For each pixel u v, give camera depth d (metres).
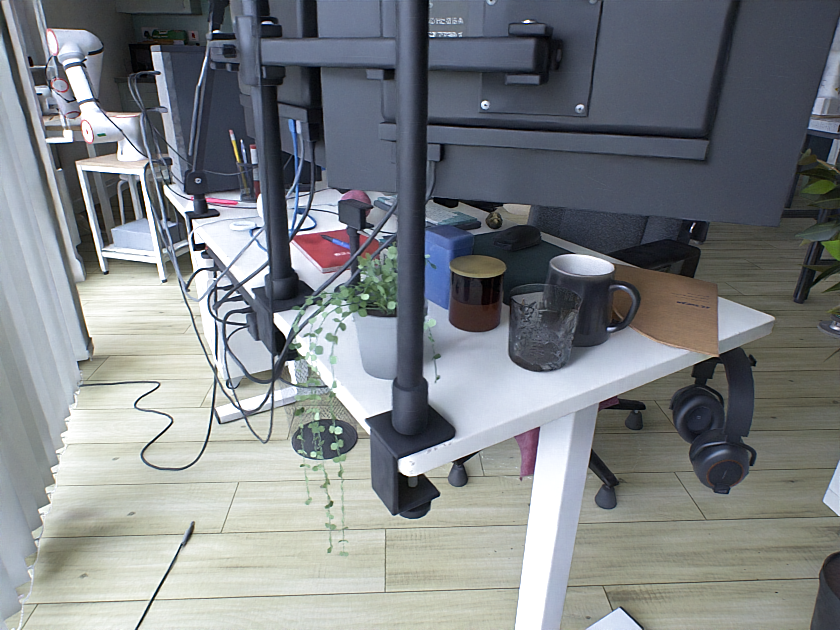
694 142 0.569
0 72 1.744
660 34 0.542
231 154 1.484
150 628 1.207
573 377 0.675
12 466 1.323
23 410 1.443
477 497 1.577
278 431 1.841
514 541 1.436
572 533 0.875
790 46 0.538
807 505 1.565
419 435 0.555
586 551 1.409
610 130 0.592
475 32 0.593
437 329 0.788
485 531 1.465
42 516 1.493
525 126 0.618
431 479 1.641
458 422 0.589
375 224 1.270
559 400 0.629
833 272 0.887
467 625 1.222
